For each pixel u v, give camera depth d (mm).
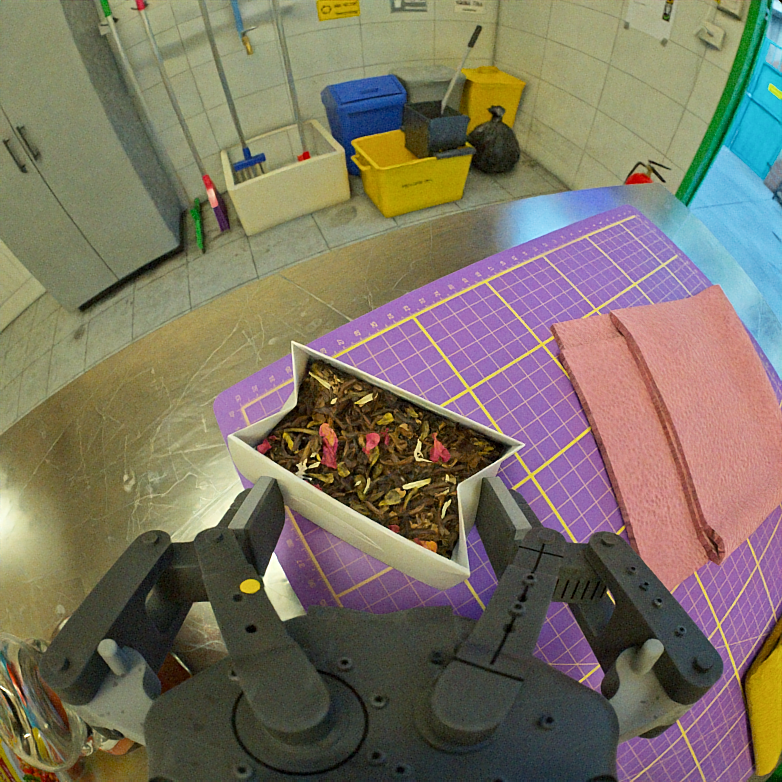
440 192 1344
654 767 68
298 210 1382
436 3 970
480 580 132
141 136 988
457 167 1239
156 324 1218
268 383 174
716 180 1787
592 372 162
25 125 448
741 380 146
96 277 1159
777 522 119
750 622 96
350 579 135
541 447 154
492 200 1427
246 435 130
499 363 173
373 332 184
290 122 1394
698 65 465
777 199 1938
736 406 142
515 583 64
